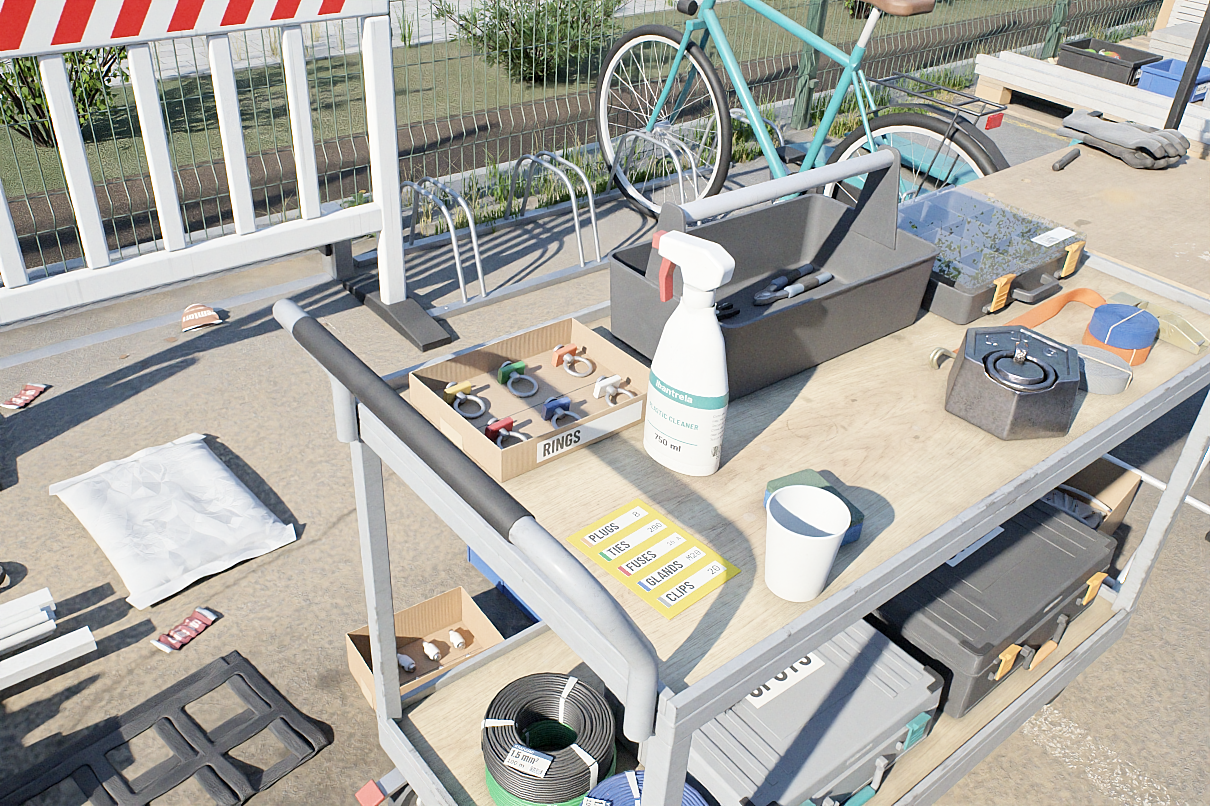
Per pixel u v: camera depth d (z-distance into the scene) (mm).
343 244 3164
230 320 2976
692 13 3298
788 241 1592
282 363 2798
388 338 2941
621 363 1315
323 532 2237
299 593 2080
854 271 1568
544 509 1101
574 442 1180
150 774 1710
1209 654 2081
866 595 1017
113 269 2445
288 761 1745
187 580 2065
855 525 1072
